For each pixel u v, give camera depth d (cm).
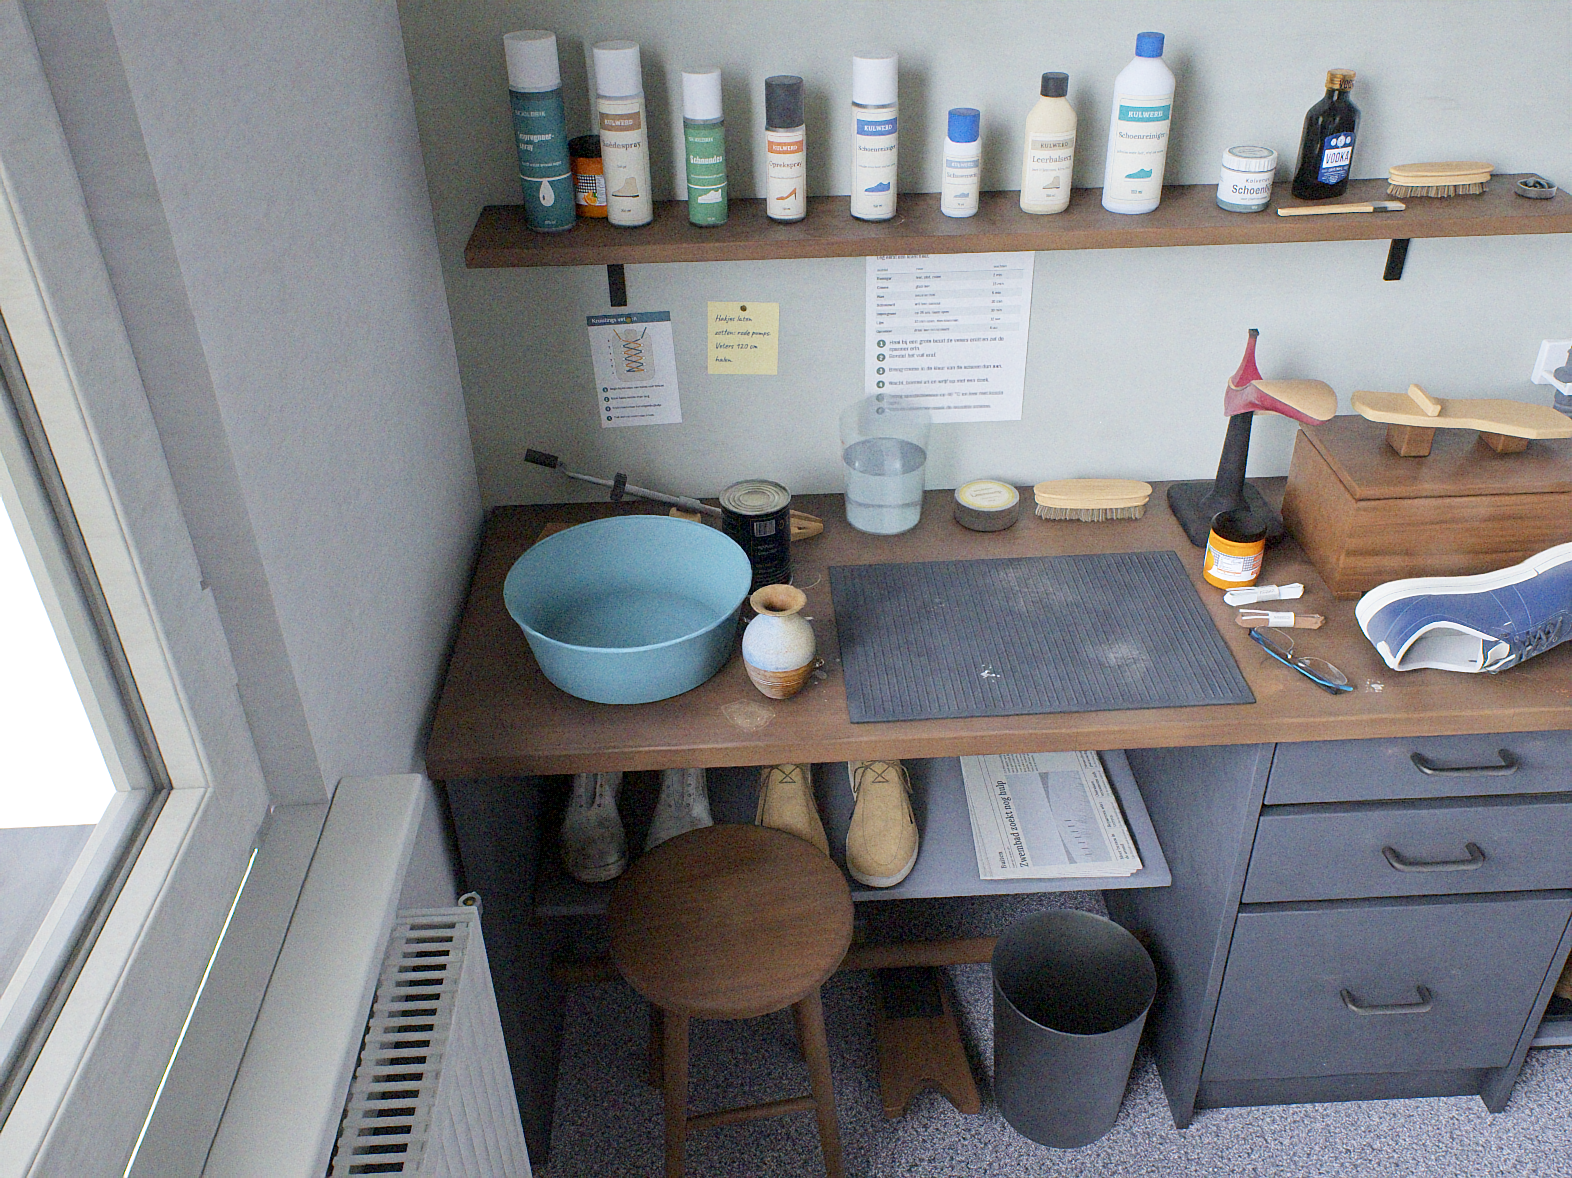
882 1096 186.7
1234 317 177.4
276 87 111.0
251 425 102.2
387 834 113.3
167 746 97.0
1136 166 155.0
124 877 91.5
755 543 162.6
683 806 191.0
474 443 181.7
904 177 165.1
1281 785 156.3
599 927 223.9
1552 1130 190.9
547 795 200.4
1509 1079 188.9
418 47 154.2
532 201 153.6
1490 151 167.2
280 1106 91.8
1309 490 169.9
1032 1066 180.2
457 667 155.9
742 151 162.4
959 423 183.8
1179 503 181.4
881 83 148.5
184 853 93.8
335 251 125.0
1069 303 175.1
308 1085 93.2
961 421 183.4
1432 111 164.1
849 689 150.9
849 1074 199.7
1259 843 161.2
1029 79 159.5
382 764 133.4
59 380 81.4
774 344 175.9
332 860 110.9
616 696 148.3
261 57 107.8
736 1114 171.4
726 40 155.4
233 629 106.6
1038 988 197.1
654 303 172.2
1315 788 156.8
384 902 107.2
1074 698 149.0
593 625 161.8
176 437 97.3
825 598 166.6
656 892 167.2
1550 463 160.7
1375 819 160.0
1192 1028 182.0
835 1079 199.0
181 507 100.4
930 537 178.1
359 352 131.3
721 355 176.4
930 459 186.6
